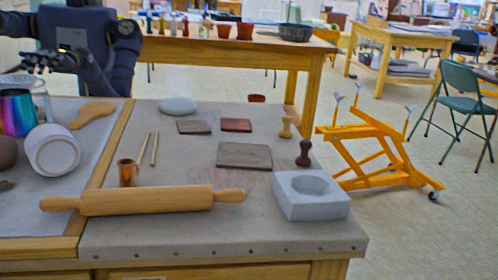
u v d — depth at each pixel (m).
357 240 0.719
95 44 1.580
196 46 2.431
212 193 0.748
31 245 0.622
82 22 1.545
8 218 0.678
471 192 2.661
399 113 4.194
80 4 1.556
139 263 0.662
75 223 0.684
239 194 0.757
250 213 0.760
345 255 0.731
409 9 8.650
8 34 1.384
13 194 0.746
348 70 5.537
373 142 3.348
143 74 4.711
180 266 0.705
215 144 1.046
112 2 7.632
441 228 2.221
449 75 3.042
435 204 2.466
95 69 1.251
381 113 4.135
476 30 6.094
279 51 2.529
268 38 2.639
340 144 2.232
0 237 0.633
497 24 5.725
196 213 0.744
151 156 0.947
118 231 0.673
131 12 6.433
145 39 2.318
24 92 1.002
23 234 0.643
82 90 1.834
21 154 0.895
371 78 5.655
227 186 0.847
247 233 0.701
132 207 0.698
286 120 1.107
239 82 4.775
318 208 0.743
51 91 3.815
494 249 2.082
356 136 2.241
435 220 2.293
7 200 0.727
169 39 2.340
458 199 2.554
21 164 0.853
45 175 0.800
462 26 6.031
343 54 7.338
